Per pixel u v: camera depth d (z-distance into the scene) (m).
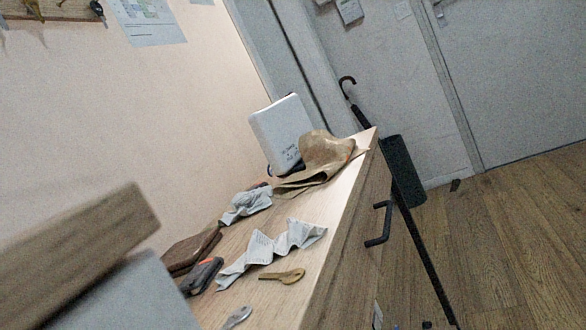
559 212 1.606
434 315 1.376
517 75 2.090
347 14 2.176
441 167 2.383
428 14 2.113
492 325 1.218
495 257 1.522
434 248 1.782
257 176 1.016
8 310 0.091
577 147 2.067
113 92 0.665
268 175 0.940
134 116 0.690
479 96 2.181
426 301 1.465
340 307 0.385
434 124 2.306
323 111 2.230
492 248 1.585
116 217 0.126
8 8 0.527
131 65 0.729
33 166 0.497
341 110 2.190
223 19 1.163
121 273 0.126
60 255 0.106
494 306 1.287
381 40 2.230
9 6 0.530
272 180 0.858
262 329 0.306
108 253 0.119
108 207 0.125
